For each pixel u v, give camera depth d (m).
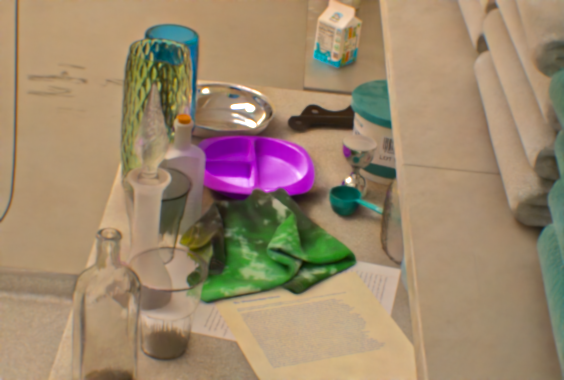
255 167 1.825
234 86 2.061
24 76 2.753
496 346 0.792
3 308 3.009
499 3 1.078
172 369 1.425
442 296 0.837
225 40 2.693
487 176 1.002
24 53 2.724
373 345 1.506
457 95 1.141
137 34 2.692
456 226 0.924
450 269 0.869
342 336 1.516
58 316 3.003
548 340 0.804
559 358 0.759
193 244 1.632
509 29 1.027
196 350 1.462
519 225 0.936
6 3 2.664
